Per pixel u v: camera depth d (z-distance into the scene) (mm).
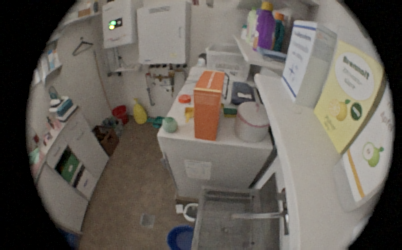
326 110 189
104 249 701
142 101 2078
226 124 729
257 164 724
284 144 165
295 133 181
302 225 88
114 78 1792
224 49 1454
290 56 261
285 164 150
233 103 839
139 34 1170
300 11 329
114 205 1148
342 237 59
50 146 578
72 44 824
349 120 131
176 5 957
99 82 1610
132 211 1151
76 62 1024
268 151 642
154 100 2048
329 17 212
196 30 1319
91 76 1400
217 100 494
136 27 1134
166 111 2175
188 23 1199
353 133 122
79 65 1098
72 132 895
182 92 945
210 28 1291
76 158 1026
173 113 773
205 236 727
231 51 1385
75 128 938
